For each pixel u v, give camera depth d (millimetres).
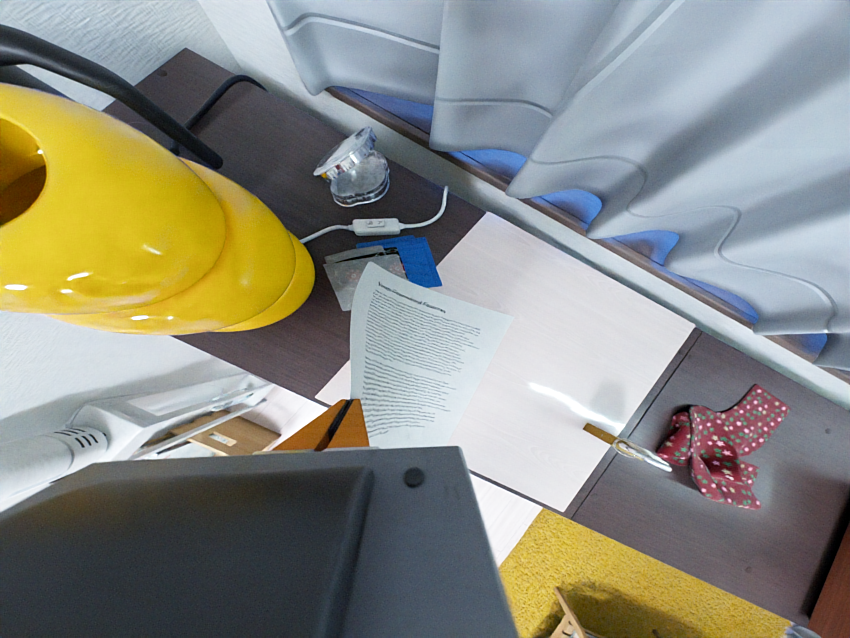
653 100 176
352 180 286
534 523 1149
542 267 306
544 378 296
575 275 311
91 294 103
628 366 310
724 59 153
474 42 176
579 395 300
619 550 1188
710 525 308
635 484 301
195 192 116
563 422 295
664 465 219
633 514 298
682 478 309
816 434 336
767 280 265
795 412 335
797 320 271
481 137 260
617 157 234
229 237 139
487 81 205
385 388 204
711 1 122
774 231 206
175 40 270
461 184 343
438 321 284
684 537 303
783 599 313
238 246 141
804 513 325
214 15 271
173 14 257
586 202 304
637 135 208
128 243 99
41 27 210
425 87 254
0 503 519
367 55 233
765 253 218
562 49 183
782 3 128
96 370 476
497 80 205
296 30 206
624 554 1187
